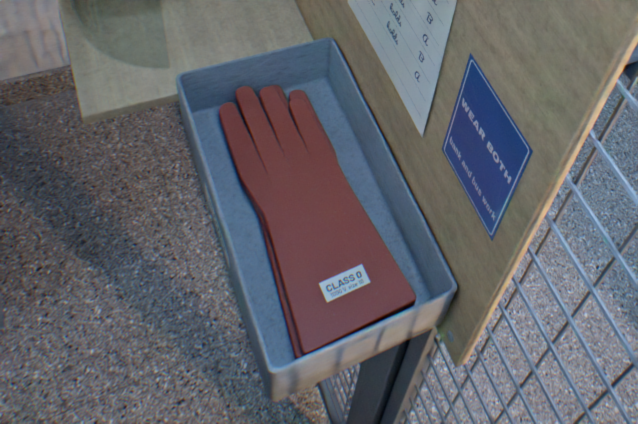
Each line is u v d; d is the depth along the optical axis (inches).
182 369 59.40
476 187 21.25
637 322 70.29
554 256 73.35
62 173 68.81
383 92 26.69
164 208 68.49
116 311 61.41
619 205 79.21
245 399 58.83
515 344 66.39
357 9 26.97
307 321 23.68
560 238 19.57
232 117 28.43
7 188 66.75
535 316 21.95
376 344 23.68
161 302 62.64
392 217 28.01
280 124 28.66
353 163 29.37
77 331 59.75
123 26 31.95
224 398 58.57
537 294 70.17
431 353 32.10
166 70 30.81
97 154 70.87
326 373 23.29
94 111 28.77
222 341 61.49
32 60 70.68
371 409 39.90
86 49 30.72
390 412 38.38
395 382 36.19
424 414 60.78
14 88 71.26
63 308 60.73
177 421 56.81
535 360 65.76
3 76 70.35
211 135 28.92
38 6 66.71
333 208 26.64
